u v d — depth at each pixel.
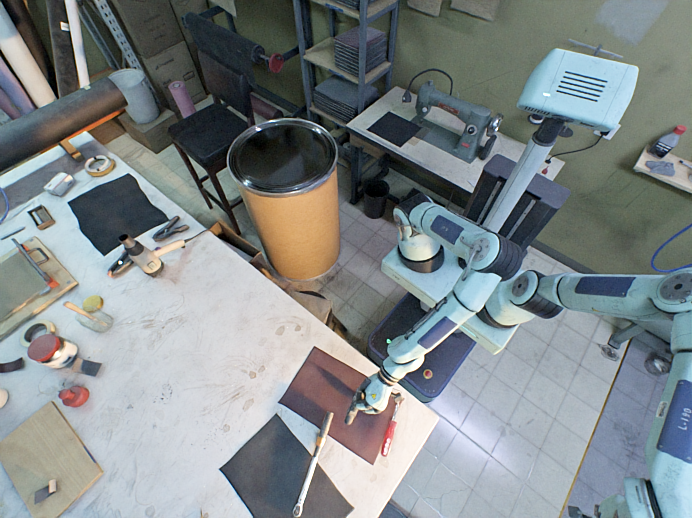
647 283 0.638
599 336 2.160
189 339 1.289
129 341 1.285
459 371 2.046
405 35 2.038
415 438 1.114
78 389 1.157
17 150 1.575
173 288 1.402
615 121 0.602
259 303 1.367
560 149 1.903
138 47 2.809
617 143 1.702
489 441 1.851
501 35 1.710
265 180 1.635
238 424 1.136
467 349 1.852
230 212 2.352
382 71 2.163
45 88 2.677
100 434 1.121
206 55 1.902
